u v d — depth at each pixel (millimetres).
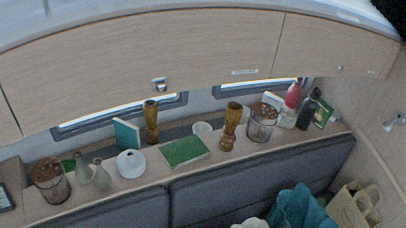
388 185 1064
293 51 631
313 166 1227
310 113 1087
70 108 618
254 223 1150
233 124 997
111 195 1046
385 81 821
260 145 1154
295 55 646
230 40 568
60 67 510
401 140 877
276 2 326
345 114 1204
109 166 1121
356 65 715
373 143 1080
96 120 1185
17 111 562
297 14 507
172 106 1225
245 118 1295
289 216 1409
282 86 1320
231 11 488
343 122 1246
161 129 1328
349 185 1294
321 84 1281
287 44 604
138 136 1115
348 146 1189
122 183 1084
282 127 1201
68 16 294
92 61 526
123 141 1197
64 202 1057
